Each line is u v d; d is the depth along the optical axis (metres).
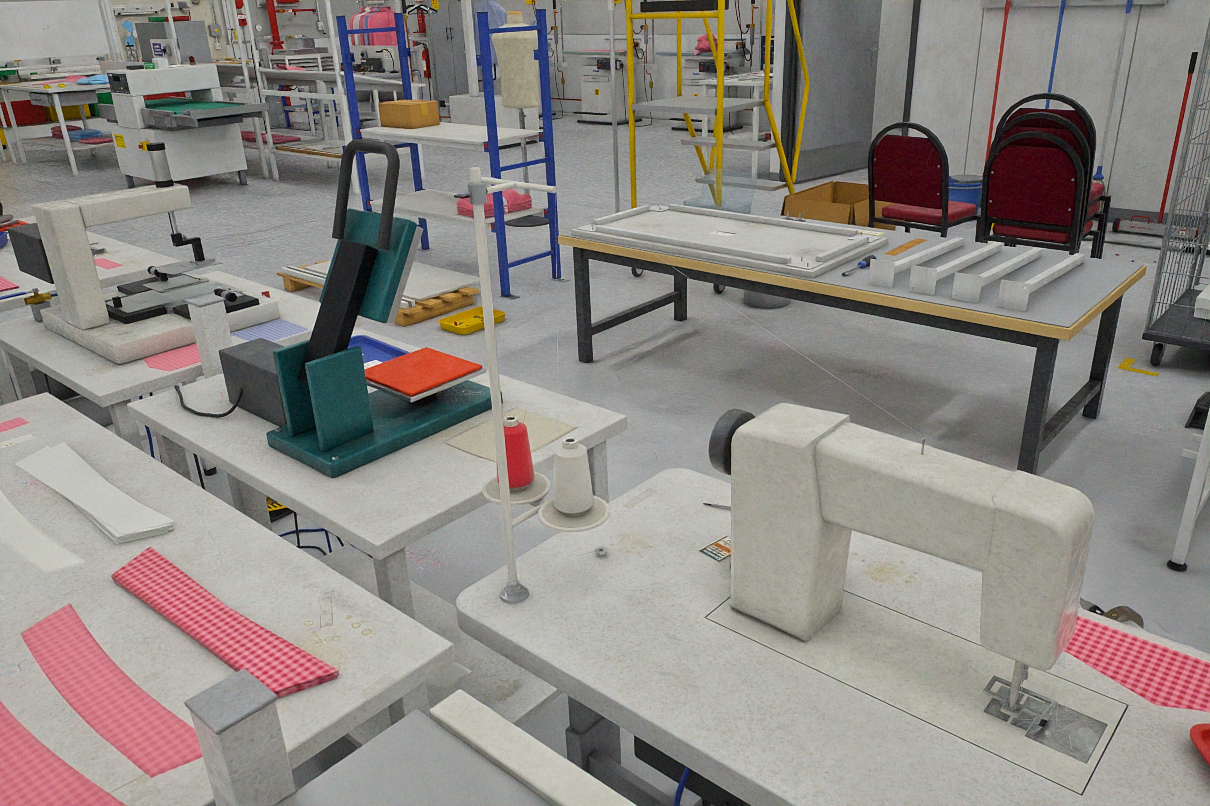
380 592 1.545
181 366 2.235
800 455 1.141
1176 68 5.877
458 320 4.920
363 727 1.858
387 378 1.818
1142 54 5.973
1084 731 1.082
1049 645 1.017
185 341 2.369
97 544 1.464
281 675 1.146
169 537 1.476
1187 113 5.916
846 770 1.041
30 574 1.392
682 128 11.376
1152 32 5.898
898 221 4.826
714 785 1.170
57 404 1.997
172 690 1.143
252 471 1.676
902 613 1.296
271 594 1.323
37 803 0.985
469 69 10.297
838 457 1.118
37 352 2.370
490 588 1.386
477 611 1.335
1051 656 1.023
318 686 1.141
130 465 1.715
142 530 1.474
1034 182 4.217
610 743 1.603
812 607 1.224
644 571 1.412
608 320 4.369
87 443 1.810
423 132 5.450
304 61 12.432
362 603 1.295
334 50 7.823
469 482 1.608
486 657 2.042
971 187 6.458
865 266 3.453
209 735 0.881
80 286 2.317
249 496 2.318
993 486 1.030
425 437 1.774
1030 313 2.918
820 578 1.214
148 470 1.694
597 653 1.241
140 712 1.107
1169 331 3.976
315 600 1.306
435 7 14.203
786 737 1.090
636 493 1.633
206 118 8.432
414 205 5.698
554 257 5.535
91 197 2.354
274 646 1.198
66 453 1.742
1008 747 1.063
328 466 1.630
